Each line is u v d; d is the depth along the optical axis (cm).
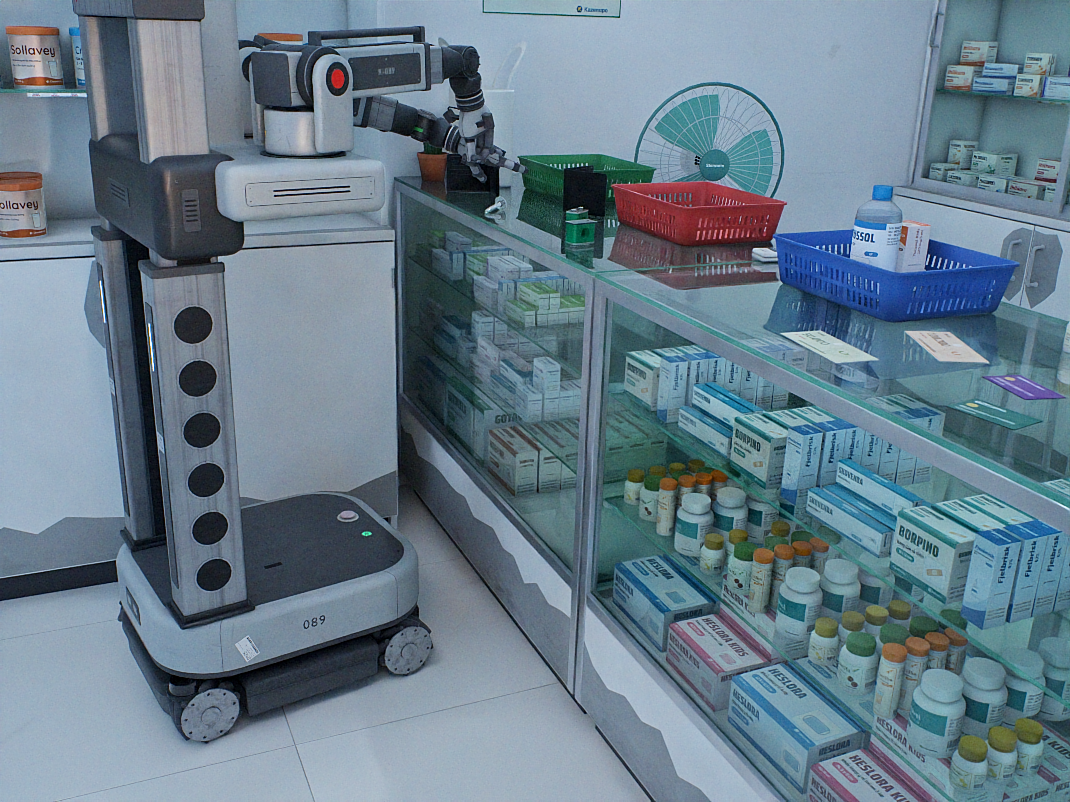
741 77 321.8
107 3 171.2
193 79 167.5
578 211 214.3
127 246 202.2
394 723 210.7
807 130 337.7
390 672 222.9
